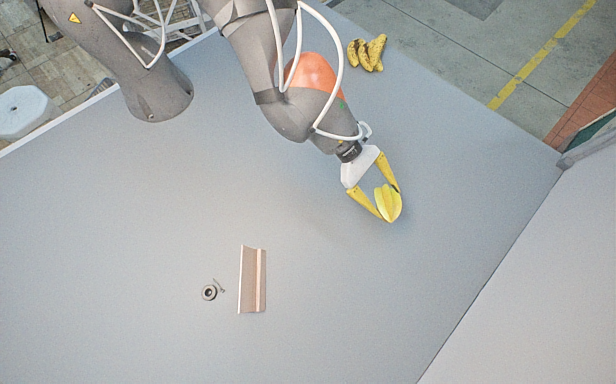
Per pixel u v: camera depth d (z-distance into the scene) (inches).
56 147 34.33
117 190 31.74
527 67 87.94
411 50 91.68
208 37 42.84
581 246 20.18
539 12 99.63
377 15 99.55
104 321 25.94
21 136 58.57
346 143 21.37
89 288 27.21
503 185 31.67
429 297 26.64
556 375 14.28
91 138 34.87
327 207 30.67
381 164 24.82
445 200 30.93
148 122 35.88
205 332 25.49
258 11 15.56
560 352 15.08
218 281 27.40
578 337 14.90
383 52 41.15
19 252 28.77
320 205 30.78
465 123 35.46
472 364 19.96
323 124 20.08
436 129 35.09
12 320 26.03
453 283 27.17
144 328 25.67
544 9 100.34
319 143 21.64
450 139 34.43
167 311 26.27
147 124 35.75
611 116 59.63
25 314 26.25
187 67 40.10
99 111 36.72
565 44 92.39
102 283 27.40
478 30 95.70
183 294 26.91
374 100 37.20
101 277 27.64
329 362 24.42
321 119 19.72
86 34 24.32
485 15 99.11
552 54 90.41
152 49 30.44
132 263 28.21
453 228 29.55
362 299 26.60
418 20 98.20
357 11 100.60
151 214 30.46
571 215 24.24
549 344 16.03
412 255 28.36
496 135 34.63
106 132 35.25
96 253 28.67
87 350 24.94
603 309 14.97
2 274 27.84
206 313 26.17
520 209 30.41
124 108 36.91
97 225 29.97
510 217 30.03
